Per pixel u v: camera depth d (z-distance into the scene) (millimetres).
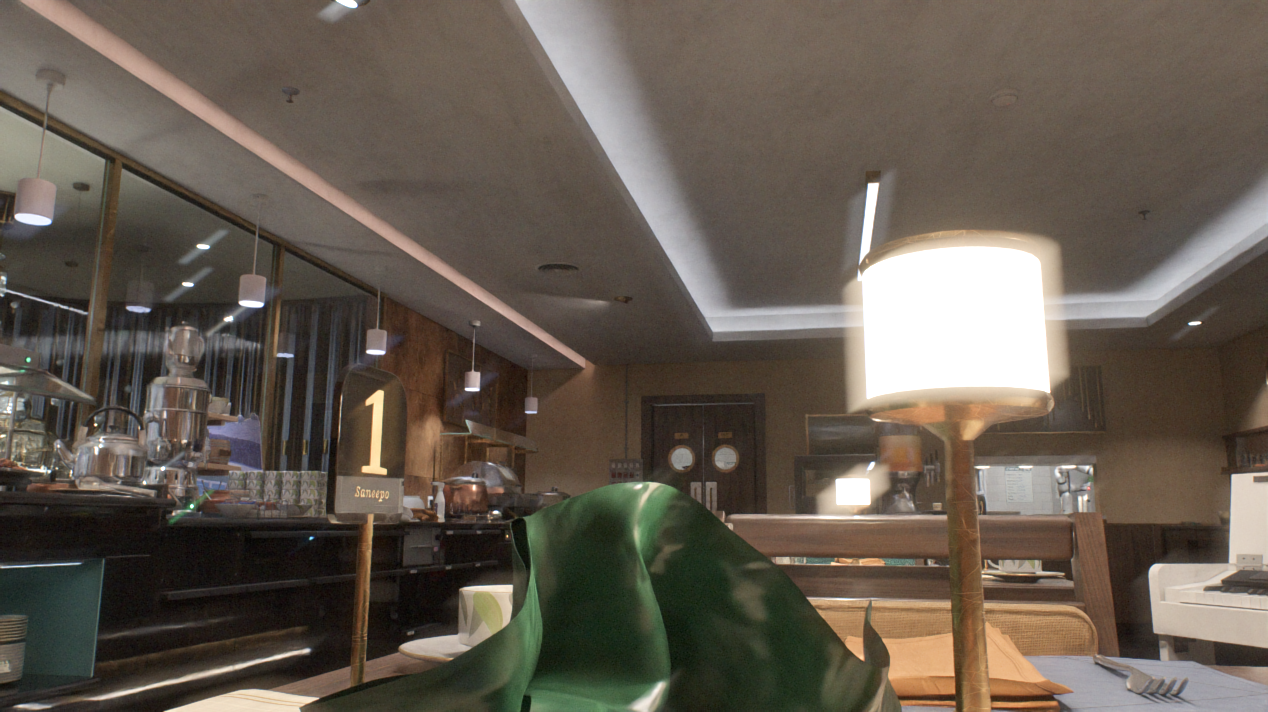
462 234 5161
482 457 8129
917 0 3284
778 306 7835
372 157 4089
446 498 6655
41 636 2771
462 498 6623
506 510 7413
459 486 6655
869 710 429
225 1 2876
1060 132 4367
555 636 456
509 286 6274
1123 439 8207
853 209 5440
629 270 5863
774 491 8736
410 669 739
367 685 391
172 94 3474
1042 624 899
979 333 411
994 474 11660
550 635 456
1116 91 3955
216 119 3724
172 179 4282
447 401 7364
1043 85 3906
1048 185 5040
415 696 376
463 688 372
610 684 439
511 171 4239
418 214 4834
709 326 7864
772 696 453
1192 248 6148
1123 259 6408
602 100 4070
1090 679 697
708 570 464
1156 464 8118
